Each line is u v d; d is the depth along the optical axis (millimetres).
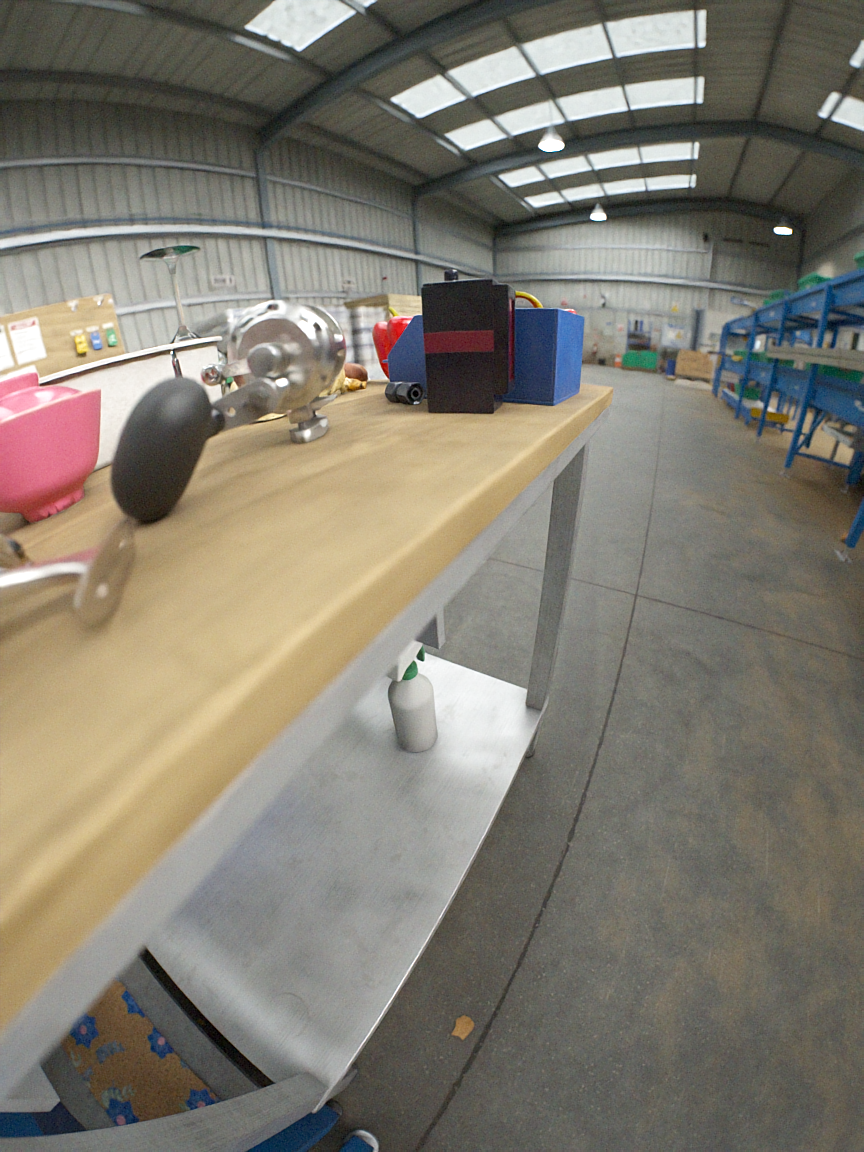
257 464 203
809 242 6760
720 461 2819
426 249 9294
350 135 5095
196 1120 122
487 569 1577
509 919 605
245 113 3653
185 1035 327
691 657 1109
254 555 114
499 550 1697
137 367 264
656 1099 311
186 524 141
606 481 2375
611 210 9715
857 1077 206
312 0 1716
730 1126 236
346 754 708
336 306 5399
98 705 66
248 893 492
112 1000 338
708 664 1078
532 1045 421
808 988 377
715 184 7054
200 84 2625
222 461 220
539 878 663
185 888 67
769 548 1634
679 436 3495
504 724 748
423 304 239
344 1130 311
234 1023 336
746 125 3742
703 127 4214
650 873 638
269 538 123
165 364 286
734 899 558
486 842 734
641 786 798
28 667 75
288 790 645
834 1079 225
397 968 415
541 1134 299
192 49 1939
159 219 3745
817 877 539
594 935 561
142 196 3433
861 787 663
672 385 8025
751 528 1811
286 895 495
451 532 135
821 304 1922
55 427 150
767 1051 318
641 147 5797
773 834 642
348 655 100
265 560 111
